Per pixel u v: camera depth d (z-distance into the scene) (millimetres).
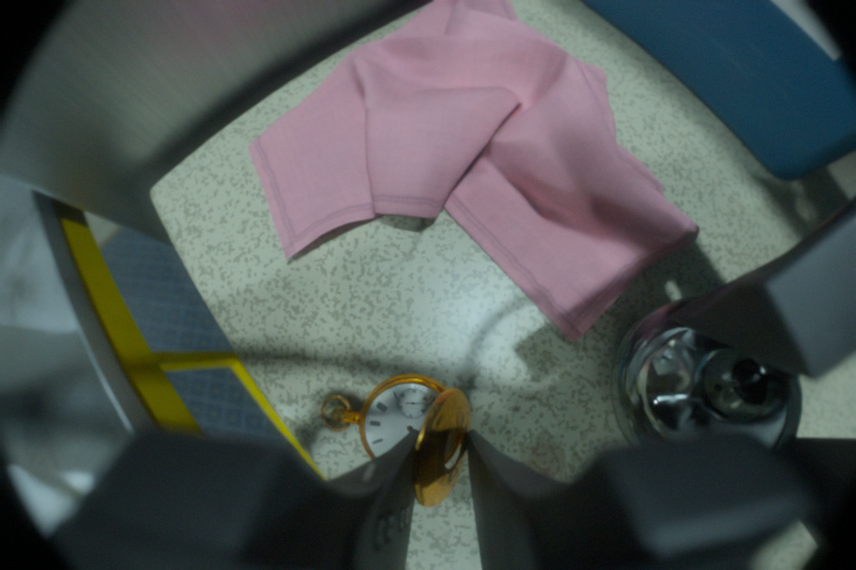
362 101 168
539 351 151
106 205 169
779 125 146
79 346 124
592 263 158
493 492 70
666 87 185
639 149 174
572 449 142
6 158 102
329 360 151
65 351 123
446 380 149
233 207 167
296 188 167
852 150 122
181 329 1024
